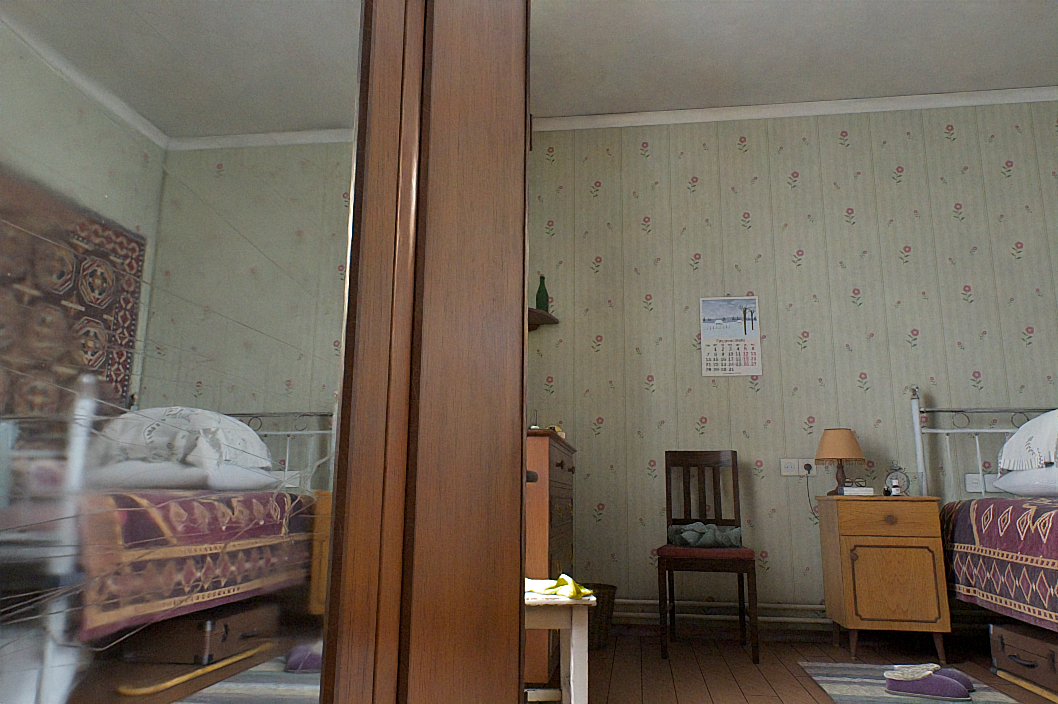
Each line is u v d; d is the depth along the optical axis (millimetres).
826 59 3770
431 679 476
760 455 3874
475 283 630
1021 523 2788
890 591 3257
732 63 3806
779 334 3983
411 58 458
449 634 523
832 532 3453
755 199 4146
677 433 3950
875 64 3812
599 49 3695
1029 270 3885
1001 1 3340
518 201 879
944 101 4106
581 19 3467
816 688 2759
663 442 3950
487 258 684
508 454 777
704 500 3744
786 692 2695
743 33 3564
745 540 3802
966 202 3994
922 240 3985
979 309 3878
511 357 807
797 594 3721
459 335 569
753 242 4100
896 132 4118
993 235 3943
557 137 4373
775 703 2546
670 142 4277
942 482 3738
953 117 4094
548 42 3642
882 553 3291
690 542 3328
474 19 647
